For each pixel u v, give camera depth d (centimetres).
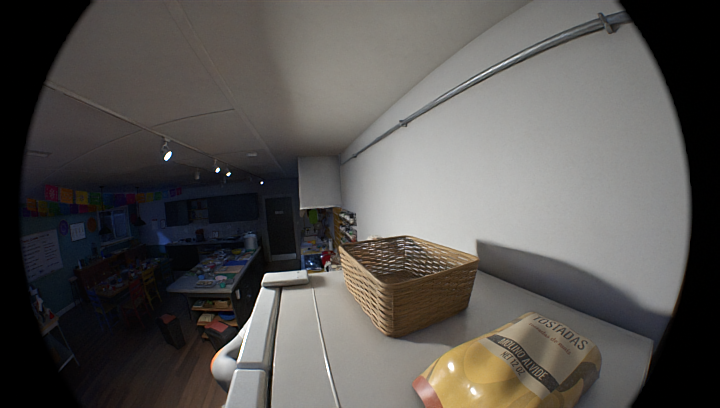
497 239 59.4
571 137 30.1
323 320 44.7
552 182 38.2
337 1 39.4
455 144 75.9
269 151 234.5
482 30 45.1
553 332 16.0
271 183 624.3
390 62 75.1
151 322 228.2
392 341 35.9
